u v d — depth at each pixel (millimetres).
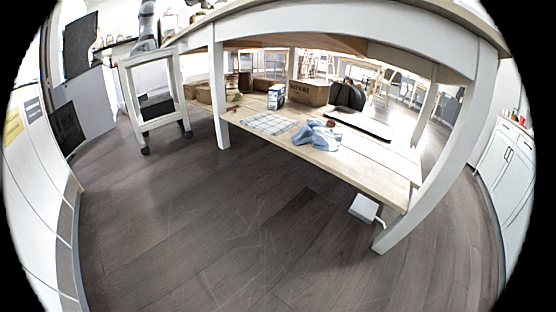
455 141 184
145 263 396
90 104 997
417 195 321
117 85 1844
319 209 646
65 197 341
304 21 315
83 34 476
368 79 3764
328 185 761
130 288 300
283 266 456
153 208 597
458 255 317
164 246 468
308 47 820
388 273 388
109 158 880
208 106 956
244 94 1199
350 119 852
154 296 311
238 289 387
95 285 235
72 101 750
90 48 694
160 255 436
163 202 632
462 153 173
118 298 248
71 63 554
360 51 605
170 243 483
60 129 652
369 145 623
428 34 133
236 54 3988
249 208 645
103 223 469
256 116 759
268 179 786
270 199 687
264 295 376
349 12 229
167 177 763
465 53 83
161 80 2505
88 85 871
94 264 301
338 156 542
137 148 992
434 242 431
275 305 350
